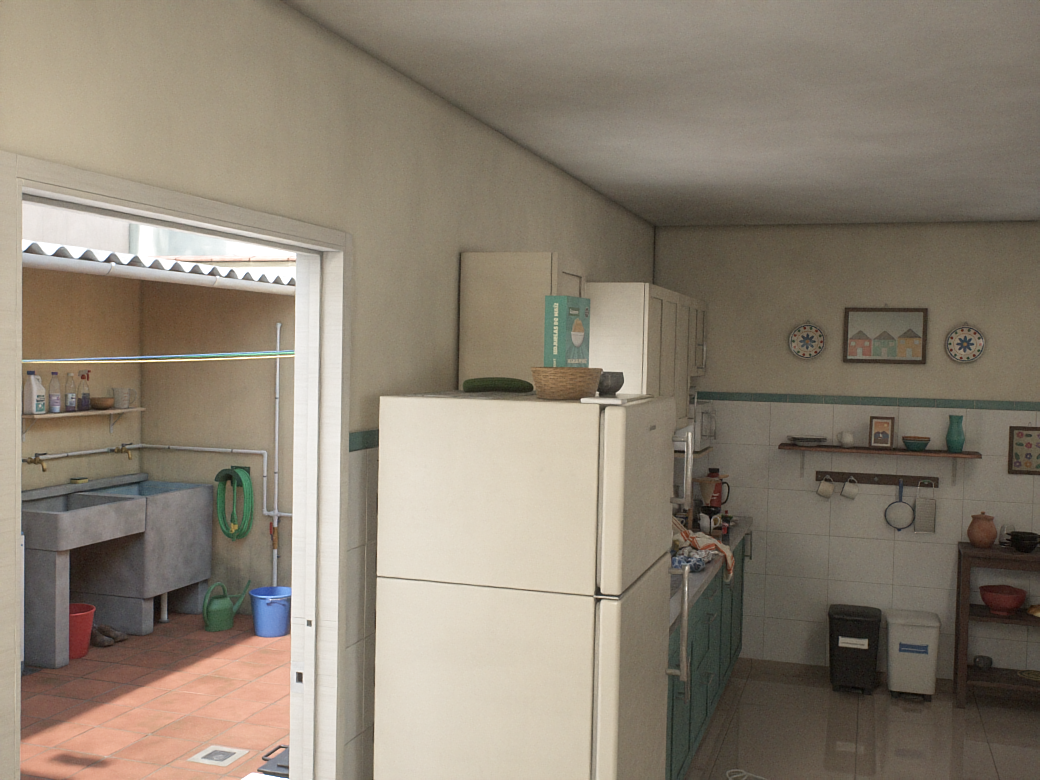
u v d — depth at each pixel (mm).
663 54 2783
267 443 7403
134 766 4771
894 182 4728
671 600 4193
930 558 6128
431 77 3070
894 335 6148
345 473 2762
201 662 6349
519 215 4079
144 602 6886
